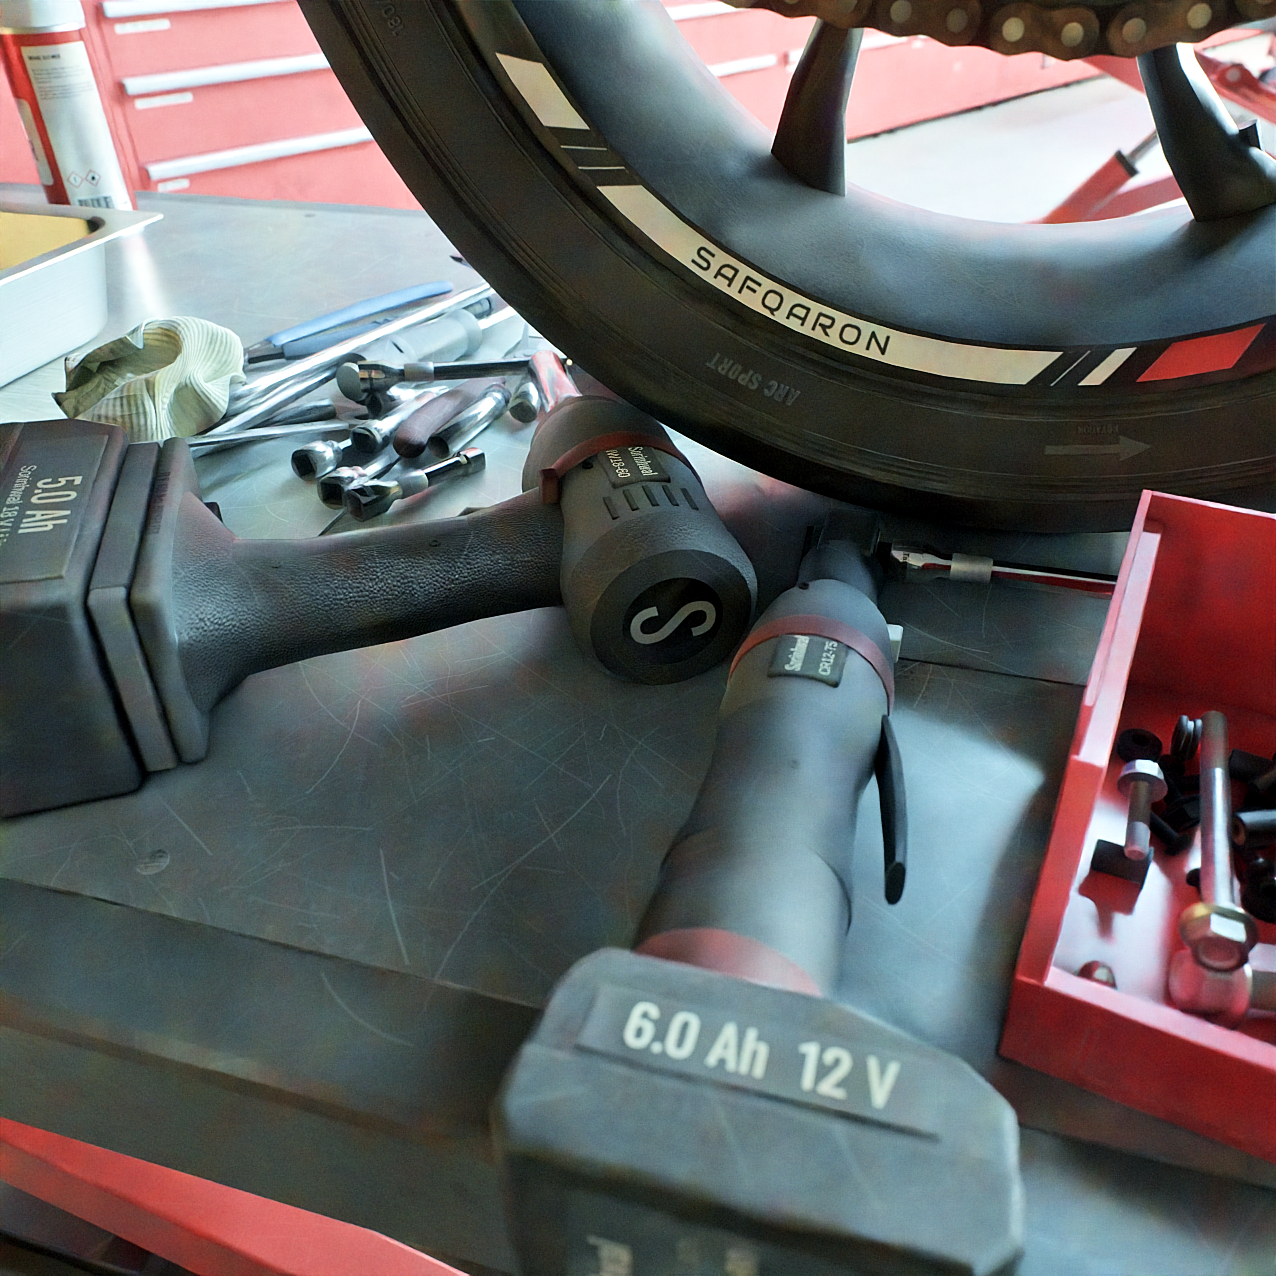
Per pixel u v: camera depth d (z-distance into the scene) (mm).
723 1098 188
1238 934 254
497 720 379
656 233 400
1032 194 3574
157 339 511
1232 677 367
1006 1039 266
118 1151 321
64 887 320
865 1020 203
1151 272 400
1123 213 2661
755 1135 182
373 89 386
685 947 228
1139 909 302
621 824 337
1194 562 354
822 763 288
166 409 513
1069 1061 260
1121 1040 248
